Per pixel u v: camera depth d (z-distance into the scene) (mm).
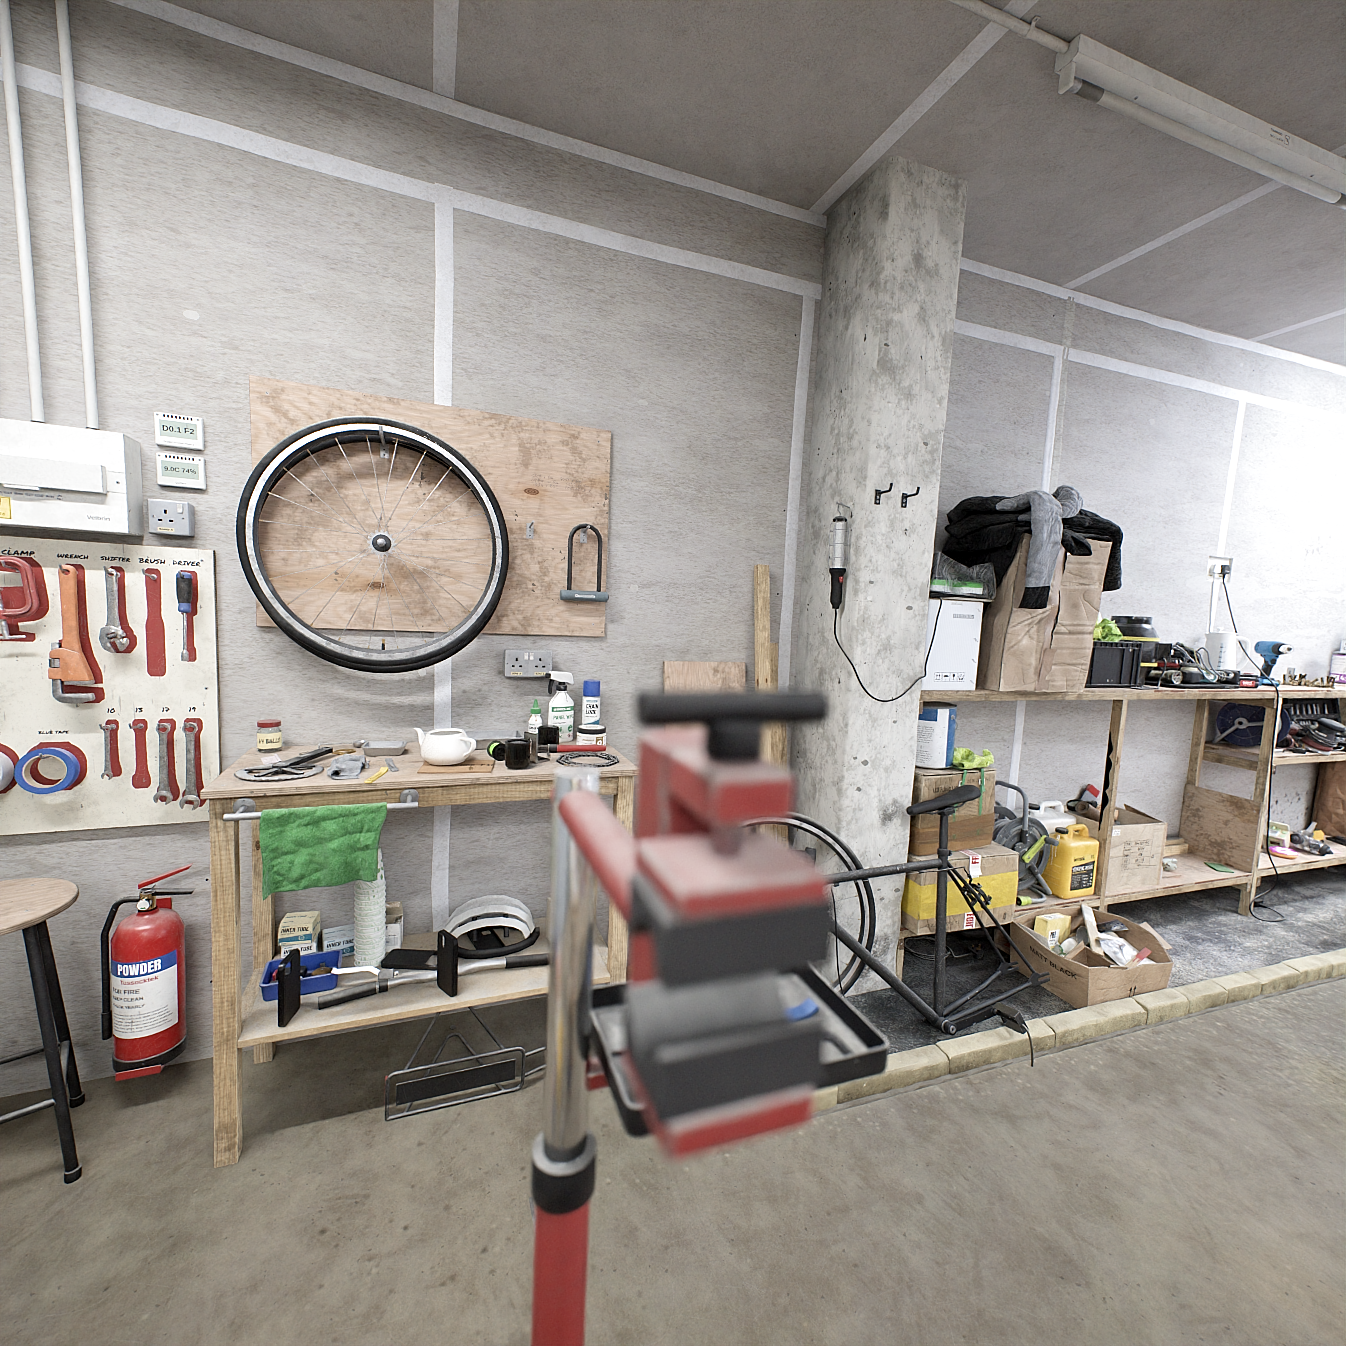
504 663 2022
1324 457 3439
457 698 2026
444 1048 1967
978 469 2652
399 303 1850
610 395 2089
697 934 265
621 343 2083
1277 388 3245
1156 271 2565
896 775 2249
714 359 2199
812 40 1606
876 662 2166
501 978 1815
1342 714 3733
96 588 1666
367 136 1781
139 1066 1687
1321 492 3466
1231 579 3294
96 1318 1234
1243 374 3146
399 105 1799
